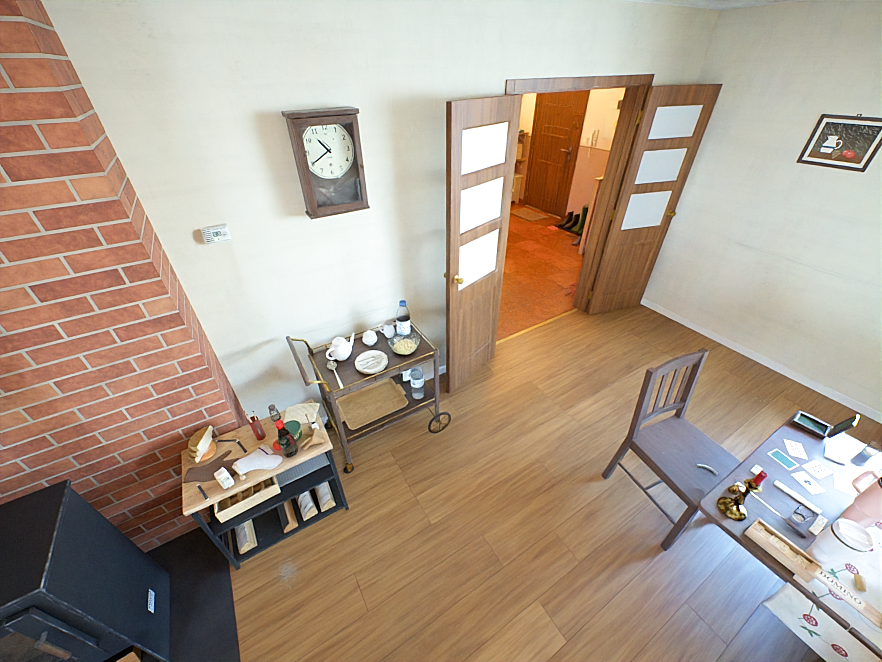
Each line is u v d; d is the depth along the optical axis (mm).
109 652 1376
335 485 2200
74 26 1180
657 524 2053
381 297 2362
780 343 2973
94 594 1295
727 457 1886
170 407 1633
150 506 1839
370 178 1933
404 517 2104
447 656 1606
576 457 2409
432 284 2534
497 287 2770
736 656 1594
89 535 1380
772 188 2714
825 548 1155
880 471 1482
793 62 2423
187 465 1683
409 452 2457
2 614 1062
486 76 1984
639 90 2677
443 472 2333
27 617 1080
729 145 2854
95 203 1162
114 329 1366
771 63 2513
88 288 1262
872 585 1162
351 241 2057
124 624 1394
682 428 2039
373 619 1717
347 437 2217
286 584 1838
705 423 2621
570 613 1726
